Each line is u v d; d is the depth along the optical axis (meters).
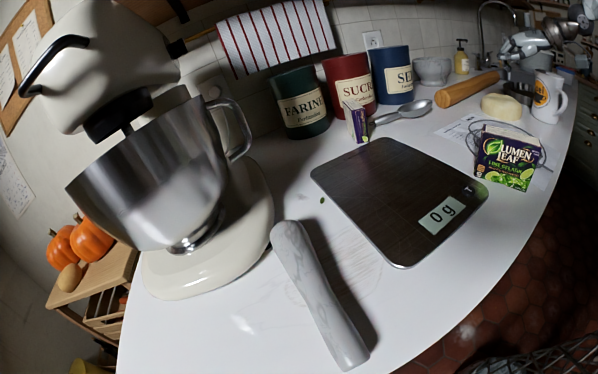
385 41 0.554
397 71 0.439
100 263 0.334
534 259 0.576
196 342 0.162
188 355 0.150
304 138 0.481
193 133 0.167
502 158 0.168
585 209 0.431
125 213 0.134
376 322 0.139
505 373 0.245
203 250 0.226
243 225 0.242
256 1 0.404
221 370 0.134
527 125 0.241
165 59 0.221
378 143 0.330
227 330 0.170
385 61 0.435
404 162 0.267
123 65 0.118
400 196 0.220
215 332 0.170
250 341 0.156
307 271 0.168
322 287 0.156
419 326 0.121
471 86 0.392
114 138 0.460
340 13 0.474
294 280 0.172
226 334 0.166
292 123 0.465
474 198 0.174
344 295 0.170
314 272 0.167
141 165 0.131
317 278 0.162
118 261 0.319
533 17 0.561
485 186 0.178
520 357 0.187
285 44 0.449
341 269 0.194
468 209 0.168
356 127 0.363
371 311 0.149
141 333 0.177
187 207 0.174
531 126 0.233
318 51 0.479
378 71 0.470
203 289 0.199
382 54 0.426
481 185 0.182
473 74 0.600
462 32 0.591
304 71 0.393
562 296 0.312
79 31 0.073
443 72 0.490
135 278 0.266
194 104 0.172
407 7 0.496
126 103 0.147
